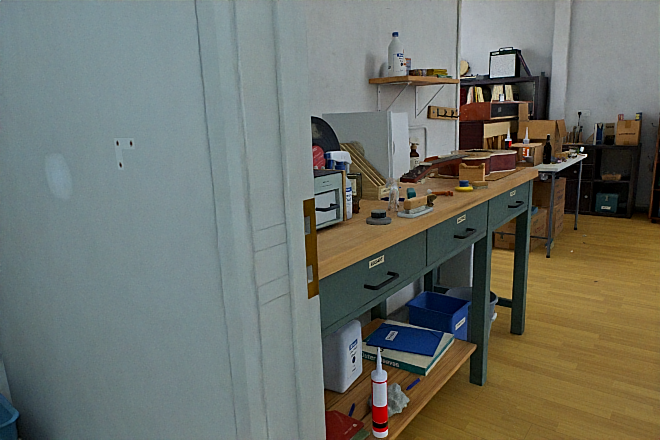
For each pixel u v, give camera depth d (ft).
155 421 3.484
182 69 2.477
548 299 9.952
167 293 3.019
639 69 16.511
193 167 2.590
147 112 2.747
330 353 5.680
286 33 2.376
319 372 2.984
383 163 5.913
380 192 5.704
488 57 19.495
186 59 2.441
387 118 5.731
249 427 2.679
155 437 3.537
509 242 13.453
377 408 4.902
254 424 2.658
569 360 7.565
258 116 2.339
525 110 15.304
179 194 2.720
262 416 2.632
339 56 6.755
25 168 3.983
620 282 10.725
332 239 4.039
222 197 2.405
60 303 4.121
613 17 16.659
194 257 2.758
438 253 5.221
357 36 7.046
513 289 8.349
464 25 19.817
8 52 3.721
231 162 2.324
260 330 2.526
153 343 3.263
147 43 2.613
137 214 3.044
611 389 6.760
